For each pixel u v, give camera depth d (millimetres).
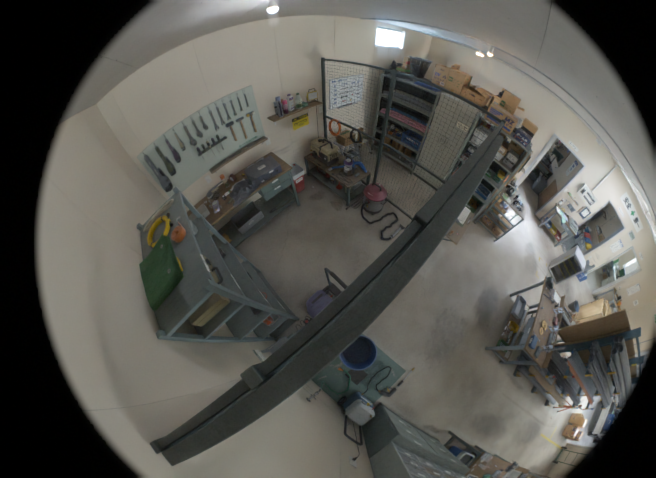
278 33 1061
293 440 644
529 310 2287
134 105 554
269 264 2535
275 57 1326
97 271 267
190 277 657
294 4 517
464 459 953
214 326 844
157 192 1327
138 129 753
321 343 303
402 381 1870
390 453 789
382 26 1602
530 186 3976
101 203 379
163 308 567
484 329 2189
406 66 2294
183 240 739
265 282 2333
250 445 410
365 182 3328
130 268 521
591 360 565
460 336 2159
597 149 1100
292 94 1931
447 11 399
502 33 354
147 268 540
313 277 2490
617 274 1871
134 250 618
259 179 2055
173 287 547
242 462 285
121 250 491
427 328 2224
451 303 2384
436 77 2077
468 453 946
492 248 2837
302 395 1319
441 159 2770
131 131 693
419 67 2127
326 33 1371
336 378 1901
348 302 355
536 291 2452
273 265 2533
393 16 950
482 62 2020
